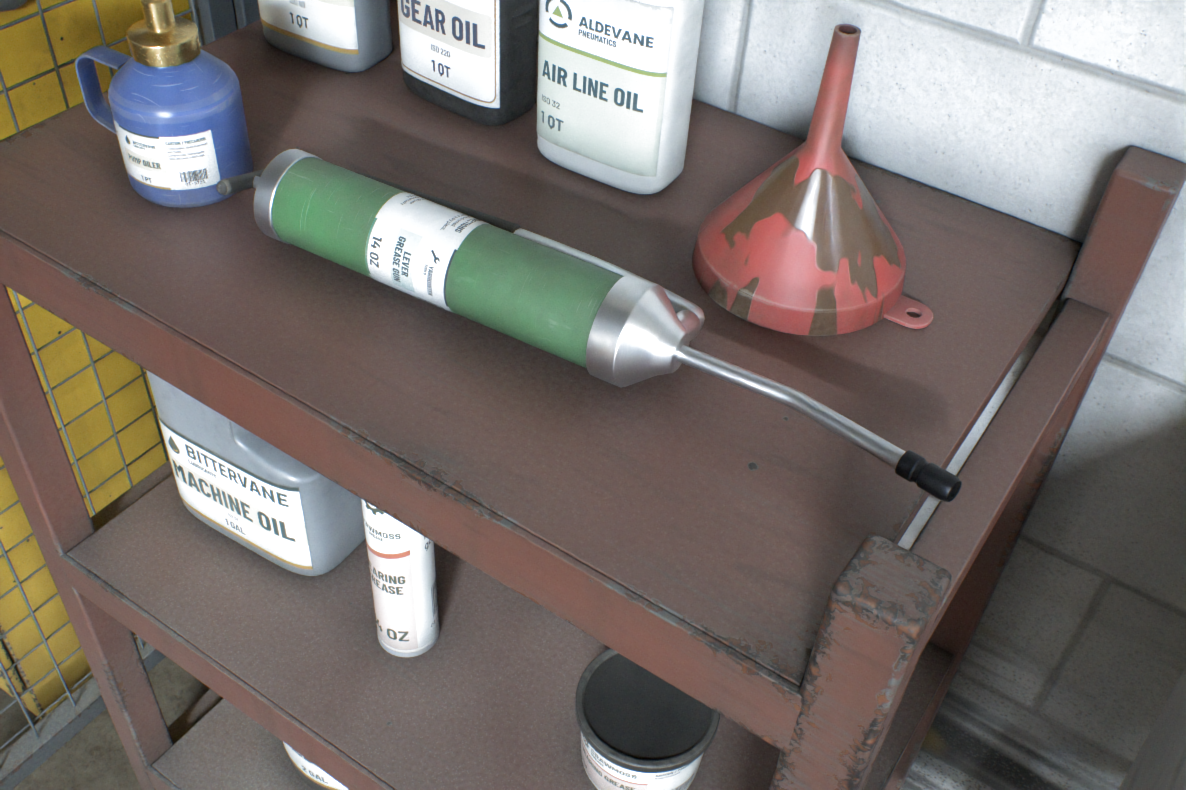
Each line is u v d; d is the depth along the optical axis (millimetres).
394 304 731
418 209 705
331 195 718
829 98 685
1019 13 762
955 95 818
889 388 696
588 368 666
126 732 1298
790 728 558
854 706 520
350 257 720
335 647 1017
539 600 626
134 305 719
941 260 794
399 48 977
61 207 789
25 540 1305
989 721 1157
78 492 1060
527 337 680
